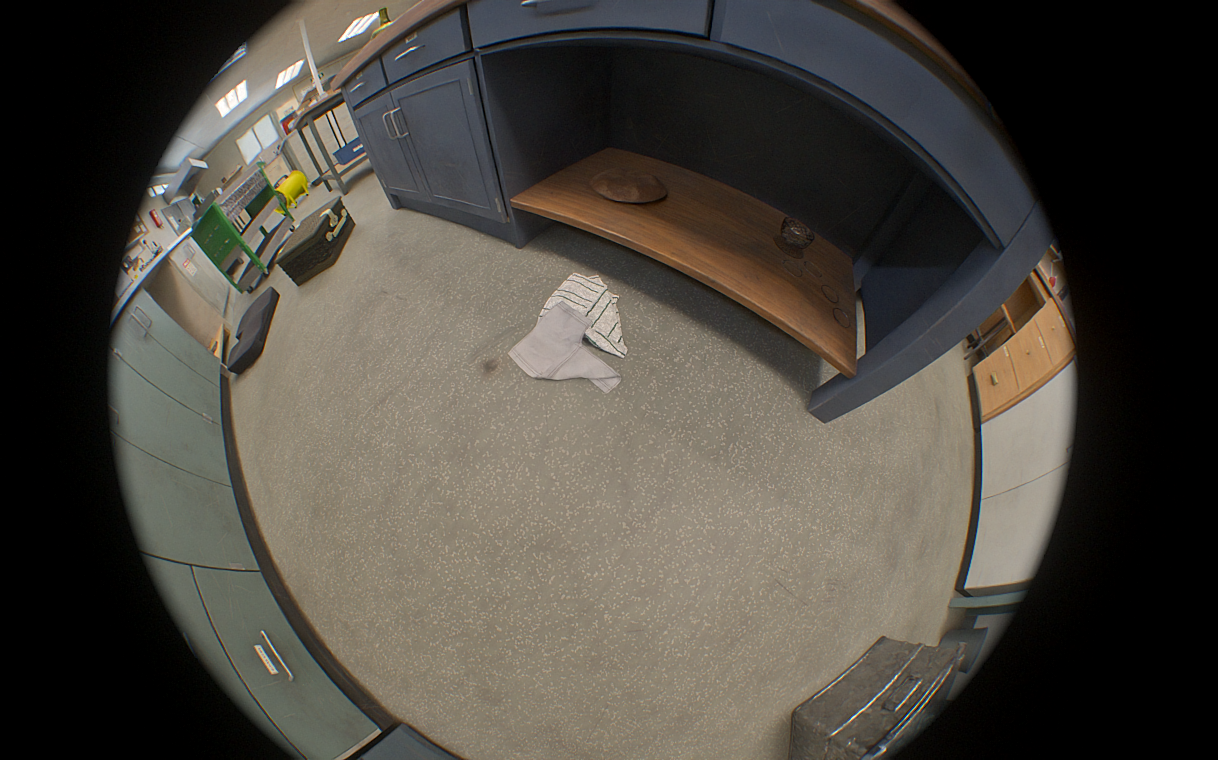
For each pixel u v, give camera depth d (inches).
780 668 12.01
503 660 14.01
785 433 22.03
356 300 29.58
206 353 17.13
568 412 23.14
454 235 33.93
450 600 16.14
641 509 19.82
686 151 27.07
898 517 16.72
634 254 31.20
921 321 9.56
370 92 14.76
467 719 10.10
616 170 24.60
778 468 20.71
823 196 20.58
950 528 13.26
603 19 6.22
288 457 19.97
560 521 19.46
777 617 14.79
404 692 10.44
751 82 14.68
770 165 22.15
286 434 21.16
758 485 20.20
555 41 8.90
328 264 33.30
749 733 8.08
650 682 13.14
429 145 21.38
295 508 17.55
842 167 16.12
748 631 14.60
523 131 20.15
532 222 30.49
